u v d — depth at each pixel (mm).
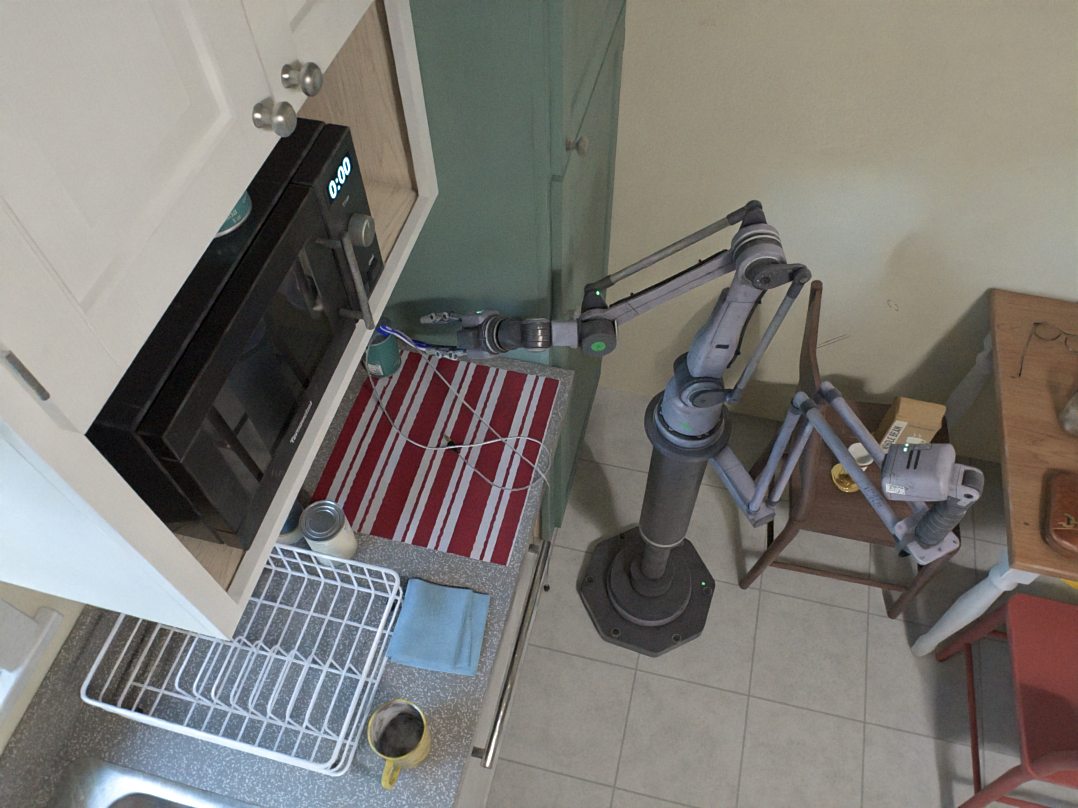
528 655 2233
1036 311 1934
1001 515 2458
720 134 1833
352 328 1113
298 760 1115
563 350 1672
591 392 2455
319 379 1040
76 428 581
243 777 1218
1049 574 1579
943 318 2122
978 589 1852
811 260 2071
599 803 2022
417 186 1278
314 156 952
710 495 2505
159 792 1203
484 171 1274
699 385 1424
